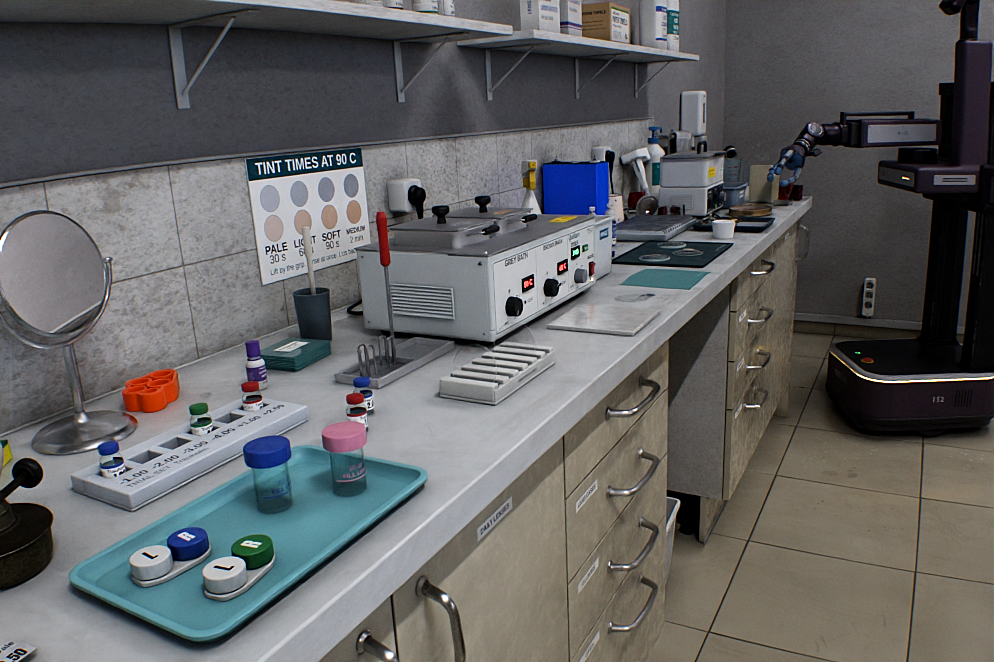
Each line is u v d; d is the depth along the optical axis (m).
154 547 0.624
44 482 0.801
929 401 2.770
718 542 2.240
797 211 2.530
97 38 1.003
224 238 1.224
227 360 1.198
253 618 0.566
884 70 3.661
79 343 1.021
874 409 2.810
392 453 0.834
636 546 1.411
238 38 1.221
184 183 1.147
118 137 1.053
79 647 0.533
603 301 1.446
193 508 0.710
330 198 1.430
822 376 3.527
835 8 3.689
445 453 0.827
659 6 2.504
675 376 2.138
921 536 2.191
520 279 1.237
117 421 0.933
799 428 2.984
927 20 3.499
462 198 1.840
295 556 0.638
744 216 2.336
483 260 1.143
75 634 0.547
